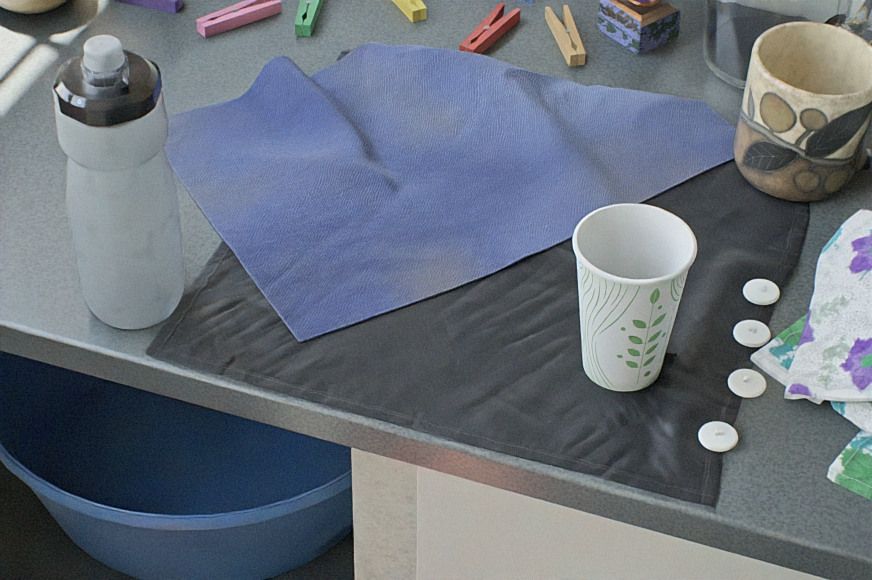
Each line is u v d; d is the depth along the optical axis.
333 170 1.411
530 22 1.594
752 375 1.263
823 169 1.385
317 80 1.523
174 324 1.302
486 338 1.295
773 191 1.406
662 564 1.249
